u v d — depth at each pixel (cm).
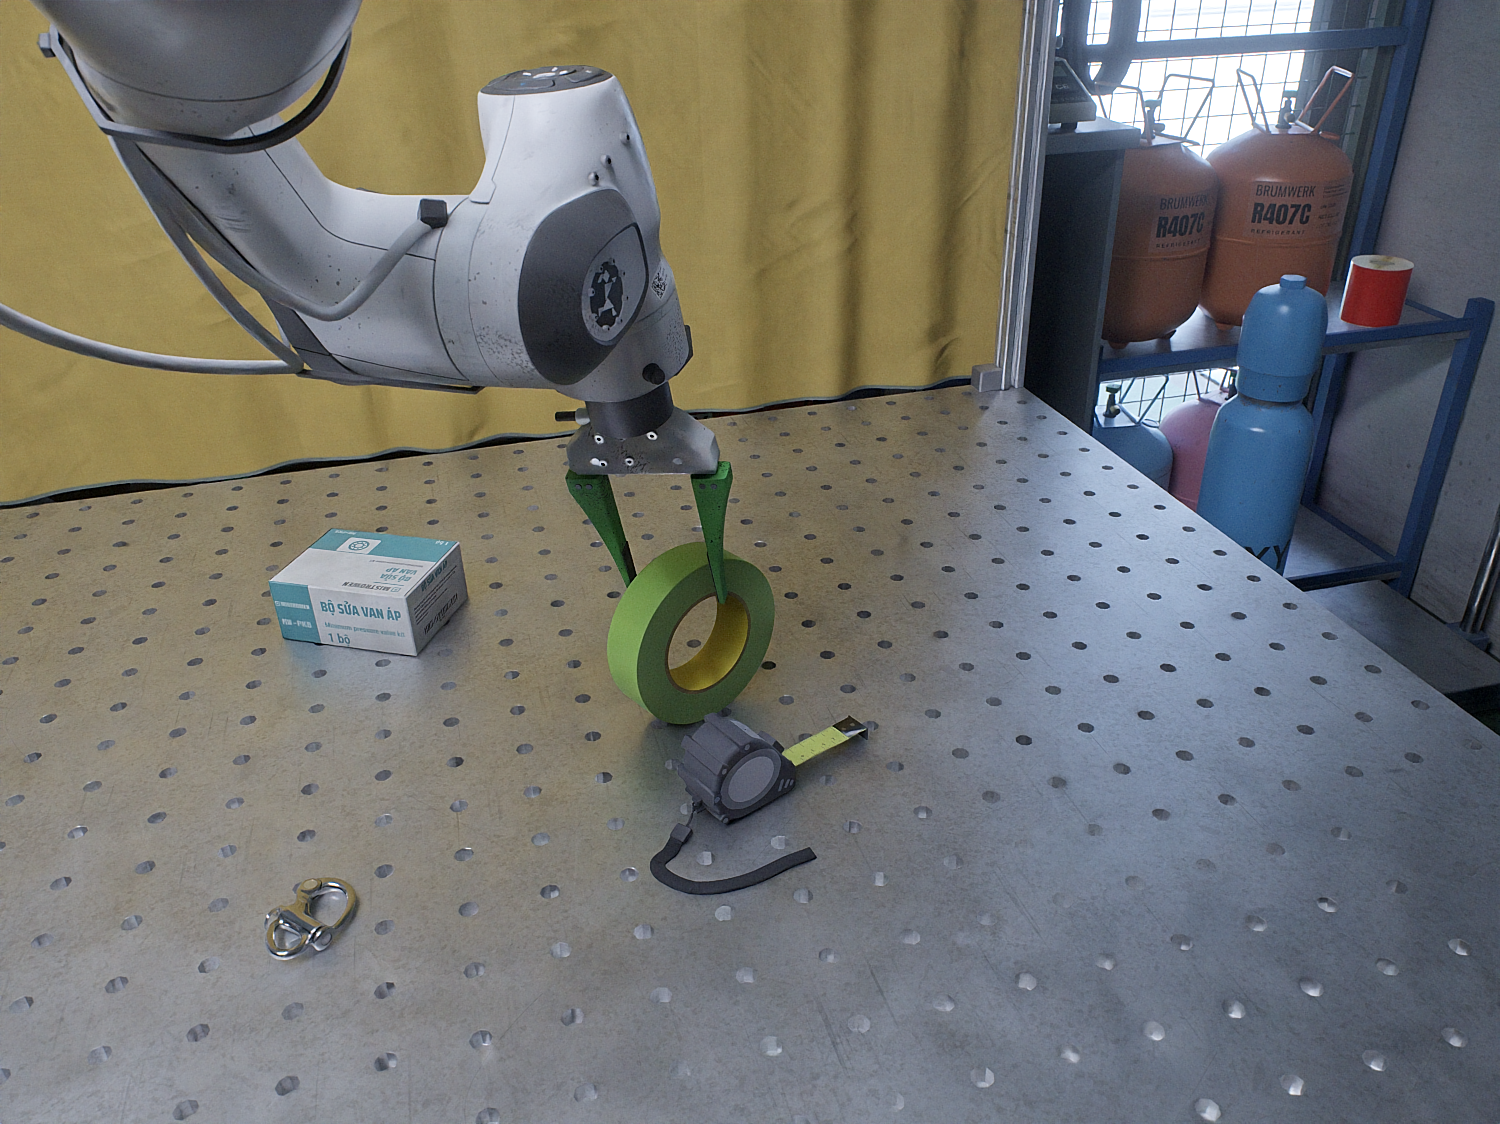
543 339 55.7
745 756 77.0
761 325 139.0
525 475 128.5
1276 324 158.2
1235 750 84.5
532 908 72.8
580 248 55.7
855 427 137.9
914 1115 59.8
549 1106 60.8
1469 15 203.1
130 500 125.5
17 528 120.4
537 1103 60.9
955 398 145.1
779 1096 60.9
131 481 129.3
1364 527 245.2
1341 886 72.8
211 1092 62.0
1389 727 86.4
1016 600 103.2
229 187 49.9
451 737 88.1
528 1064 63.0
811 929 70.8
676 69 124.1
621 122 60.6
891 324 144.5
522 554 112.8
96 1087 62.4
